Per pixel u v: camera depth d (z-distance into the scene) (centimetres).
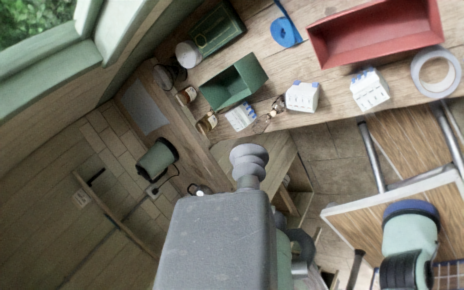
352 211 60.8
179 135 109.0
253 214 5.7
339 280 296.2
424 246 36.4
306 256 7.6
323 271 304.4
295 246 263.1
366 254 69.2
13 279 74.0
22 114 43.6
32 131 63.4
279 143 156.2
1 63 32.8
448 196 38.0
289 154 164.3
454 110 91.5
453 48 30.5
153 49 83.6
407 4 31.8
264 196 6.1
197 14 63.1
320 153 174.3
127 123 137.0
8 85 35.9
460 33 28.0
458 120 92.4
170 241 5.8
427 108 92.3
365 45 42.6
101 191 120.3
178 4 48.7
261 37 57.1
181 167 131.3
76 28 45.3
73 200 97.2
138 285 124.6
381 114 112.0
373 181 157.8
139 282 125.6
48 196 97.9
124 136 134.6
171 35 74.6
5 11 128.4
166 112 102.8
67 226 102.5
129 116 130.9
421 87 36.7
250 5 52.6
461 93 33.9
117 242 121.6
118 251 120.8
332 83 53.7
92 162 119.0
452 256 44.9
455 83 31.2
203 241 5.5
